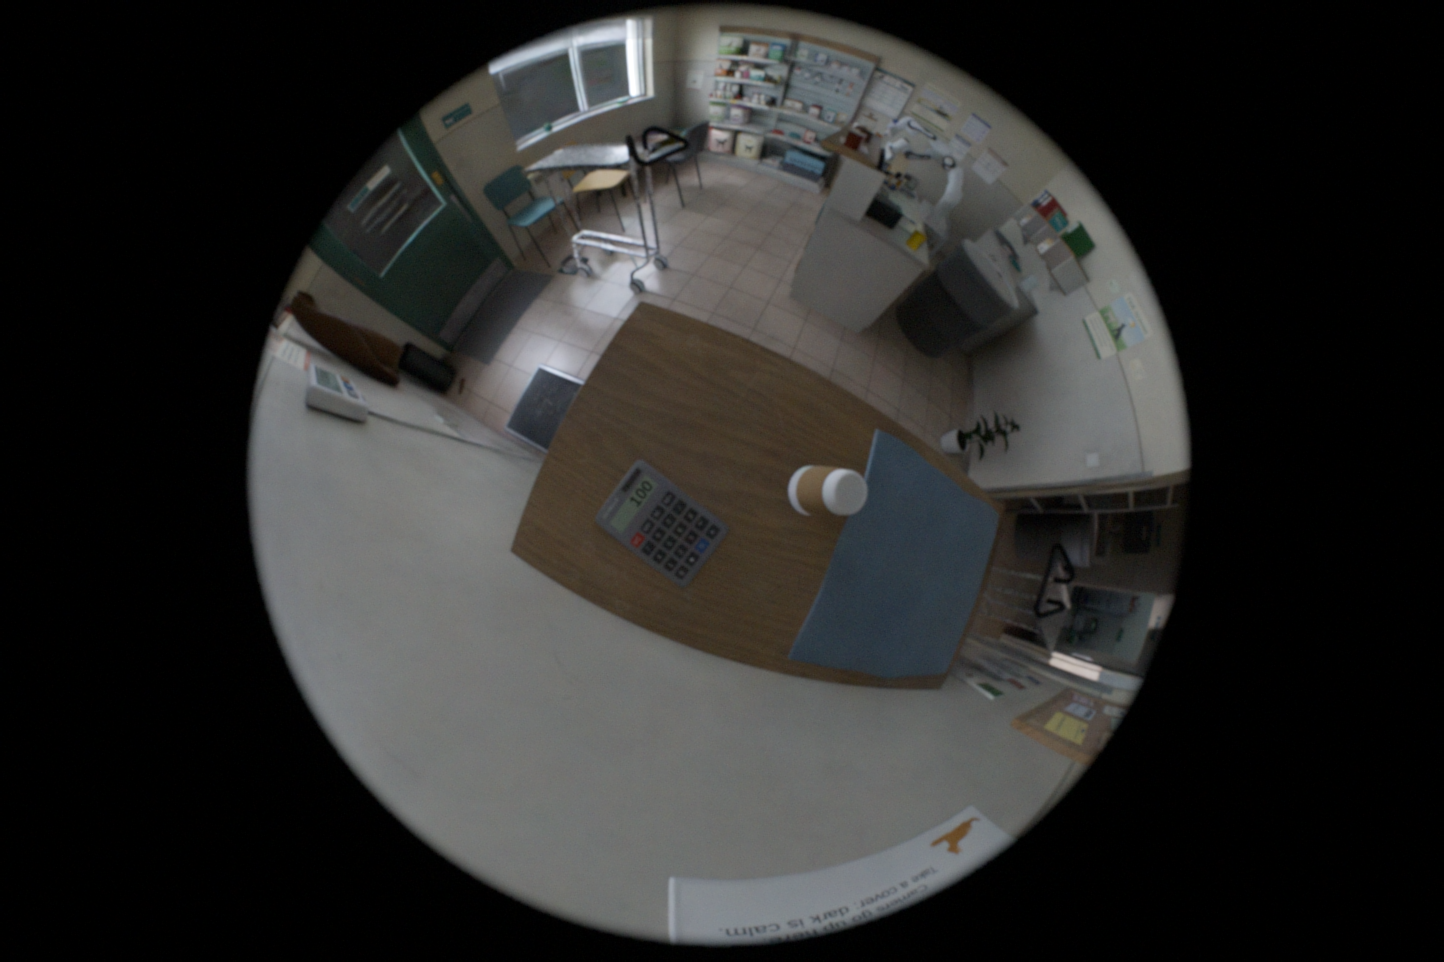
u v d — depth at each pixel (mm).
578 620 243
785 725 190
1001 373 1260
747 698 225
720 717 182
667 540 292
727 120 1262
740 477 325
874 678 309
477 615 152
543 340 1375
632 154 492
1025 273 860
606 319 1423
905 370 1576
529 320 1382
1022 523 1483
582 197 1470
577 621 240
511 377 1332
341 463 114
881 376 1543
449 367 1220
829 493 226
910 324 1514
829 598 313
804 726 193
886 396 1528
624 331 334
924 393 1572
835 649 306
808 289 1405
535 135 586
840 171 589
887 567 326
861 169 535
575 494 306
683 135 1399
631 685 184
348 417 172
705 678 241
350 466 130
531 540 293
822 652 304
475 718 71
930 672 312
